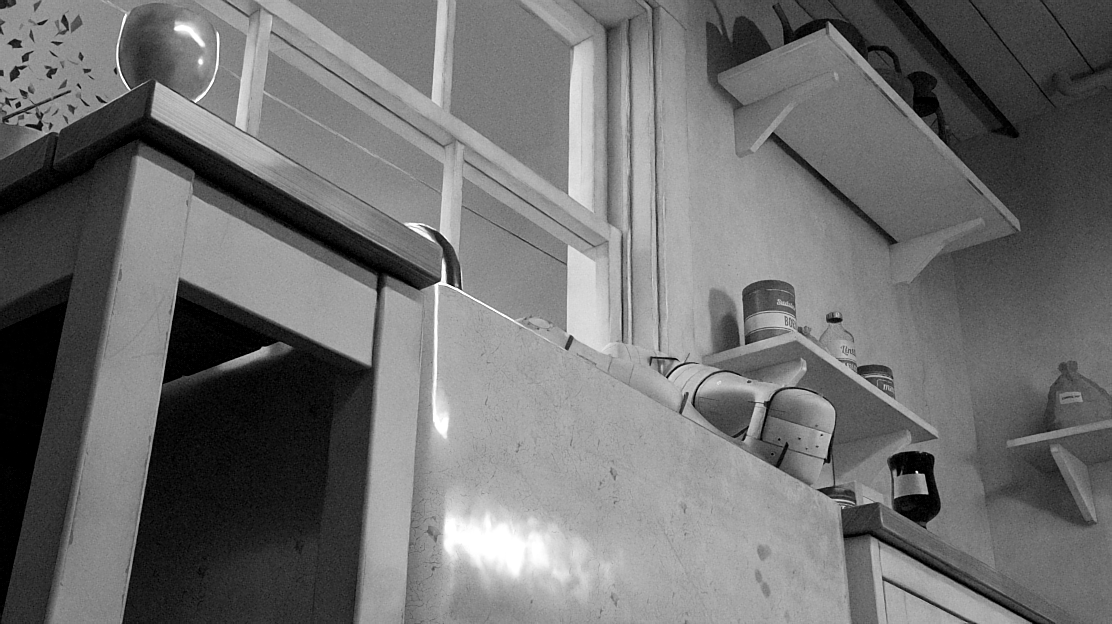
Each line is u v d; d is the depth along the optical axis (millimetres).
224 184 896
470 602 988
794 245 3078
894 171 3225
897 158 3175
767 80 2912
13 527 1380
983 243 3865
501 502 1047
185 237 860
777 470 1424
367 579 899
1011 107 3876
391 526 930
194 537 1097
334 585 907
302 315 923
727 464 1344
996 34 3598
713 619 1245
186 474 1136
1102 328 3565
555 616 1063
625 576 1153
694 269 2671
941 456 3433
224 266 879
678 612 1202
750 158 3015
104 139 855
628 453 1207
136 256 820
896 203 3353
